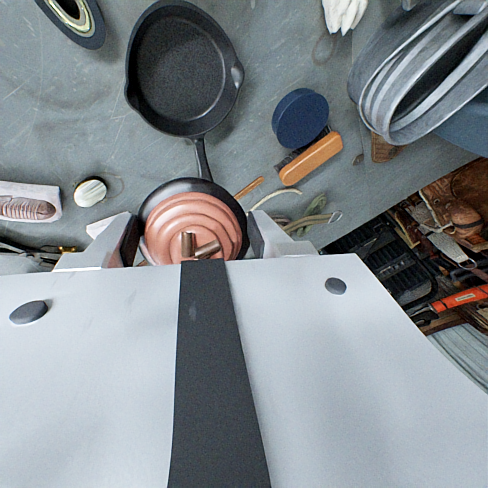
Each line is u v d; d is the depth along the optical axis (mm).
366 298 72
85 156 401
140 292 69
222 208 131
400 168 768
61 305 63
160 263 125
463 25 331
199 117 412
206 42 334
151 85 351
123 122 381
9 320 59
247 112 443
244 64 376
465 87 427
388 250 2820
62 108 341
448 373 56
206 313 60
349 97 491
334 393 50
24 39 298
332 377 53
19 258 519
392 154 681
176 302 67
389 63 378
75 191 425
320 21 371
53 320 60
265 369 53
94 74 324
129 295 68
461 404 52
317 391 50
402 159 732
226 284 70
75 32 289
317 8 359
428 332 2978
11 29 295
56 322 59
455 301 1936
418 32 349
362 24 399
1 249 478
